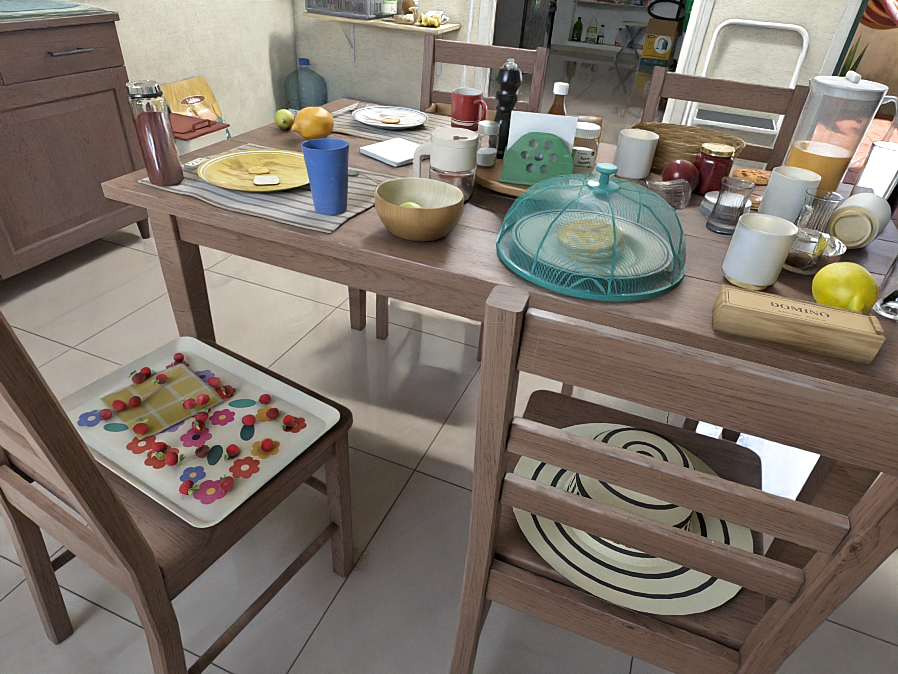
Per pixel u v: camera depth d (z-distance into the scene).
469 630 0.893
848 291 0.805
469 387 1.847
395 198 1.016
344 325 2.089
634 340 0.504
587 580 0.797
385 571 1.298
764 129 2.762
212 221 1.022
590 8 7.617
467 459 1.591
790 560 0.979
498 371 0.567
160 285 2.232
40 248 2.069
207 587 1.241
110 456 0.929
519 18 5.591
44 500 0.862
